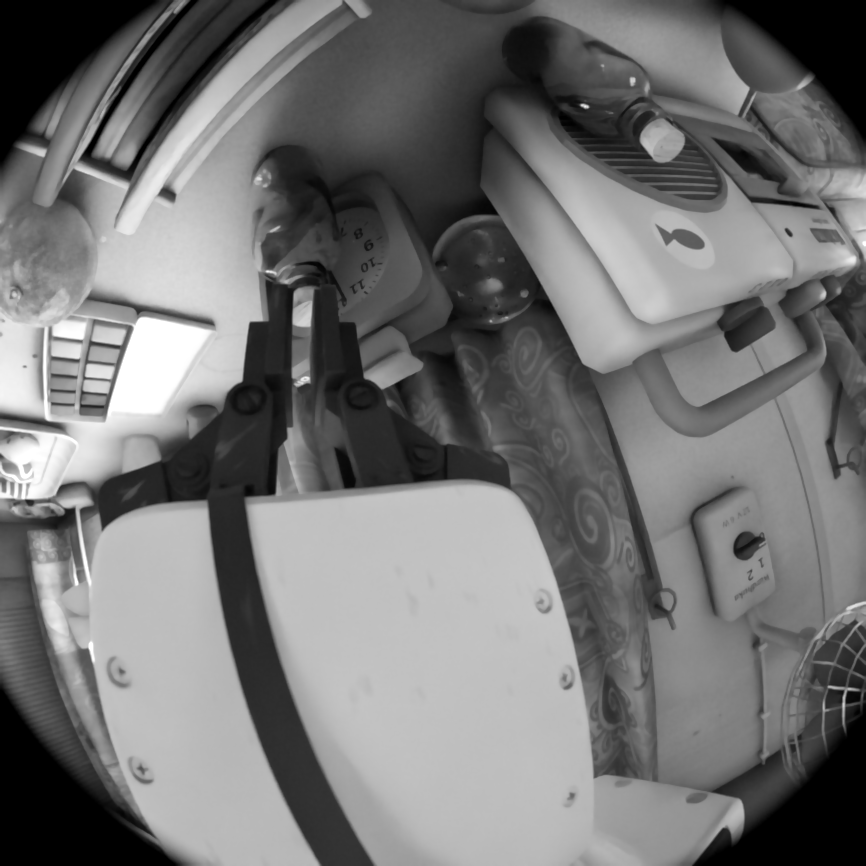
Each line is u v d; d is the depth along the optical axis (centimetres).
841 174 17.0
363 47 9.0
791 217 10.1
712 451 30.3
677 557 29.2
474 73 11.5
